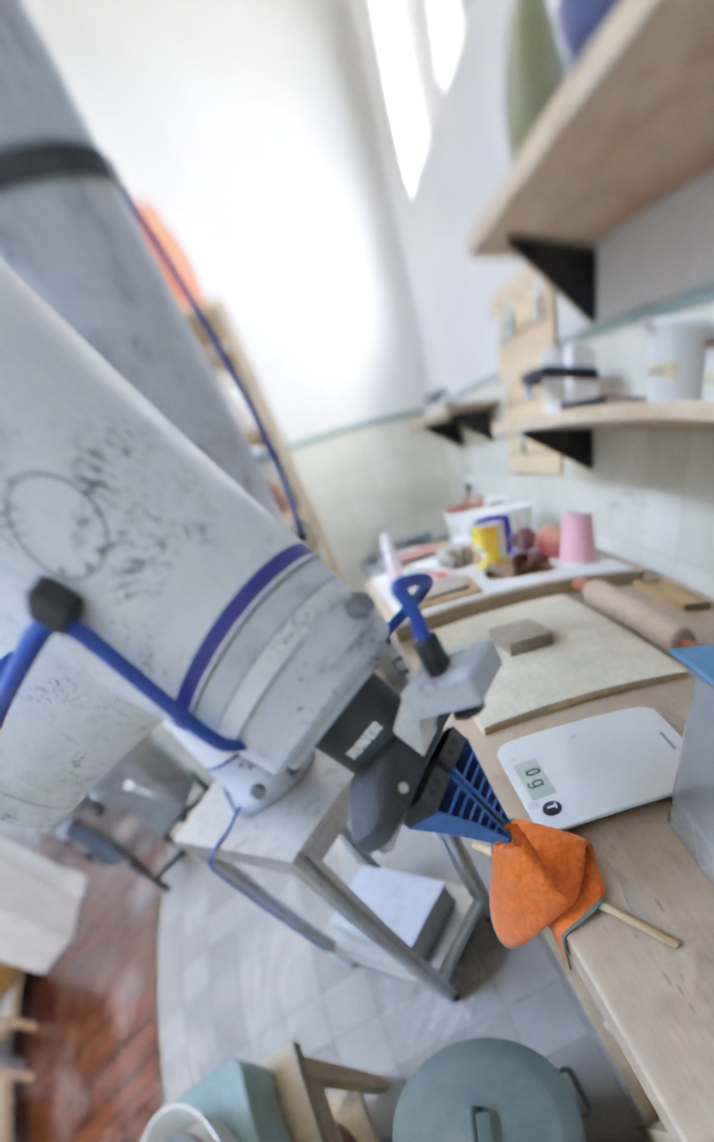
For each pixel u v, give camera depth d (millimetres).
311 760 507
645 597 494
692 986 301
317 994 1192
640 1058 288
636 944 309
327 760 503
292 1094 700
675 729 377
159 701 61
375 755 149
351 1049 1148
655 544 505
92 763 94
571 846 300
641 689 398
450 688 120
